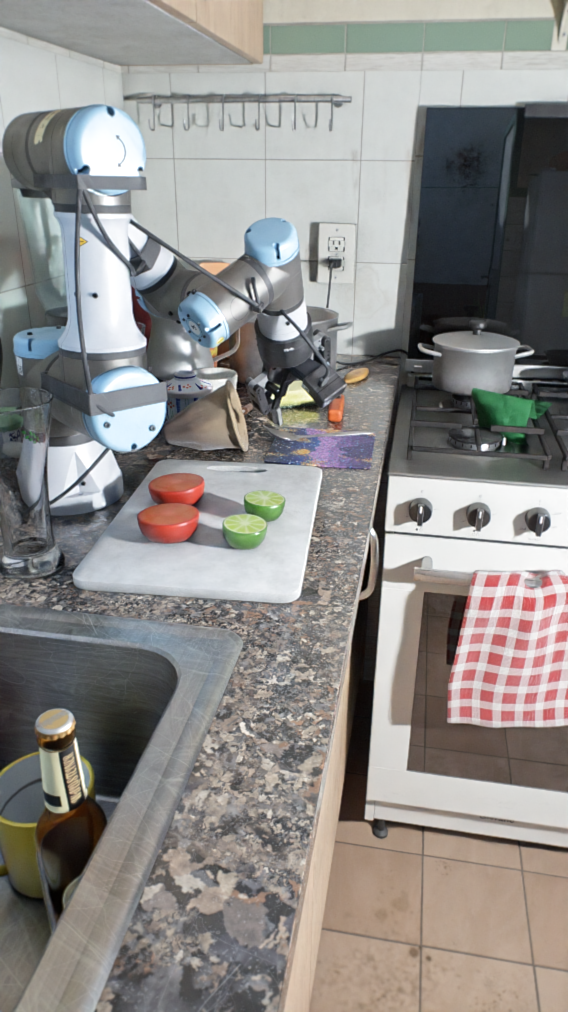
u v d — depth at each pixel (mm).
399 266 1581
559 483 1124
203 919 411
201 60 1404
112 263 719
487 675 1184
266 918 412
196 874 437
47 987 374
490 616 1133
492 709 1203
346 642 654
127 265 729
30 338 828
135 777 503
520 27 1373
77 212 661
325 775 535
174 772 506
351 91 1463
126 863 440
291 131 1511
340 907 1417
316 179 1540
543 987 1282
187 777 505
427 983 1286
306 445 1113
